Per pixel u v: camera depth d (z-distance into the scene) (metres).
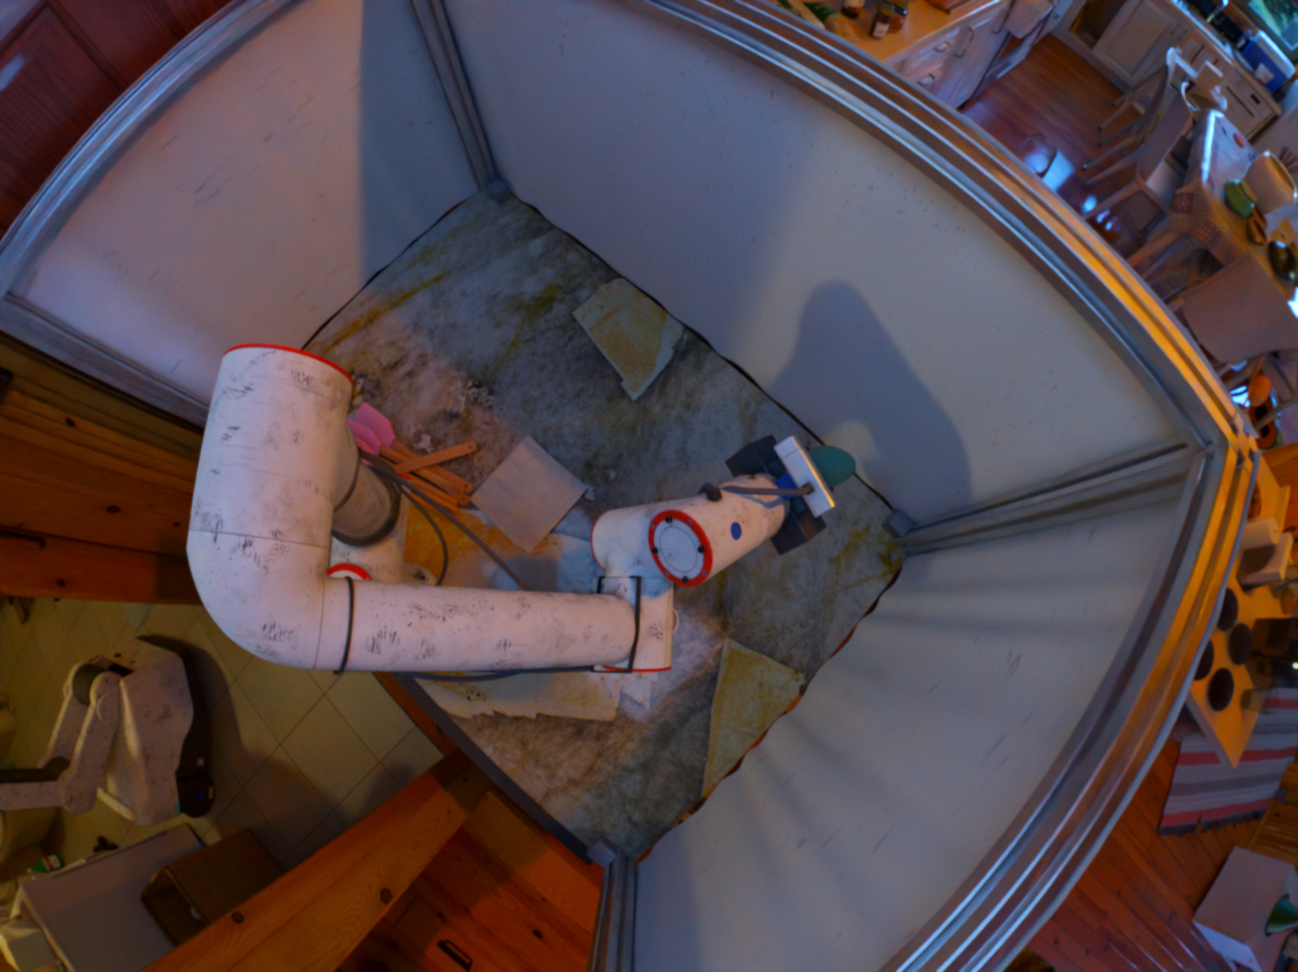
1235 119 1.644
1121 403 0.376
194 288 0.658
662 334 0.982
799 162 0.477
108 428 0.776
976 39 1.343
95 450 0.768
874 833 0.408
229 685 1.492
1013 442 0.547
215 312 0.727
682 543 0.497
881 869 0.359
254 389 0.310
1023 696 0.384
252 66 0.476
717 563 0.489
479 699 0.844
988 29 1.338
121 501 0.797
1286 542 0.602
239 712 1.473
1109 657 0.312
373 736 1.479
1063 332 0.383
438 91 0.772
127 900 0.858
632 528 0.561
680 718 0.842
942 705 0.483
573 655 0.491
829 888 0.384
